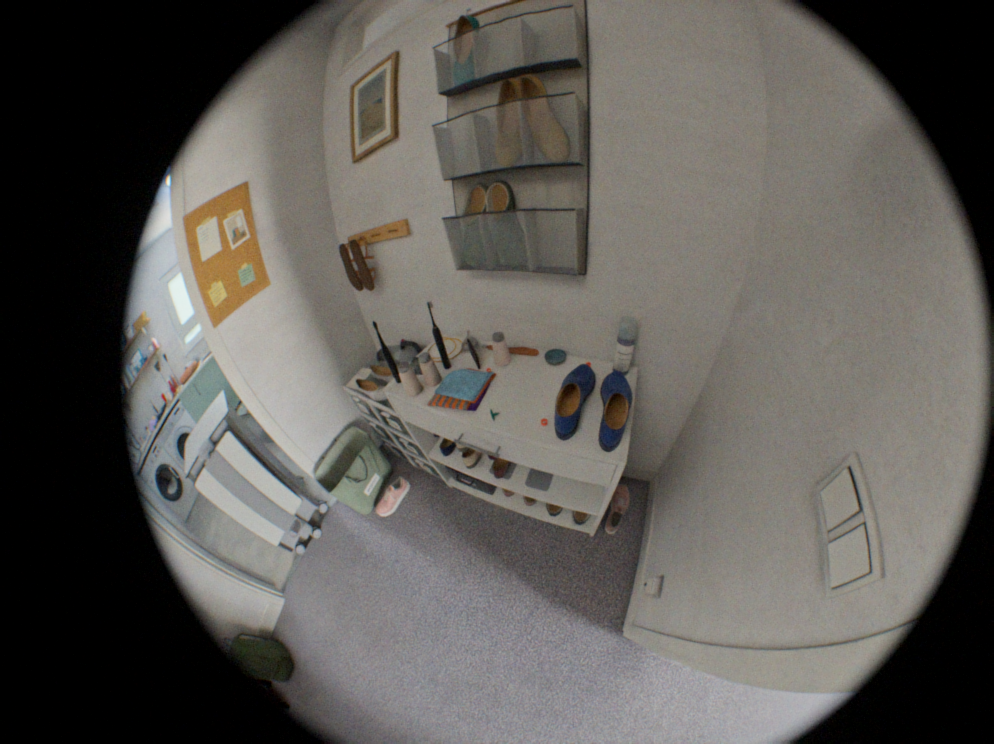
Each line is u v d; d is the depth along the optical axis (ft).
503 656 1.816
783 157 0.796
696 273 1.876
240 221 0.914
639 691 1.273
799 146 0.591
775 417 1.095
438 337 2.378
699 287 1.940
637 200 1.667
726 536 1.209
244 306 1.419
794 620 0.323
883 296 0.334
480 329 3.036
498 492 3.698
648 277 2.053
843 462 0.476
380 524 3.168
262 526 1.407
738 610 0.693
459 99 1.295
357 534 2.906
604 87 1.091
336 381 3.328
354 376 3.405
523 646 1.969
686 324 2.199
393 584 2.404
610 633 2.103
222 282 0.948
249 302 1.490
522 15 0.515
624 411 2.085
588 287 2.296
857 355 0.503
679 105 1.028
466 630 2.073
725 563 1.067
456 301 2.868
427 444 3.199
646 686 1.323
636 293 2.184
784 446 0.943
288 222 1.725
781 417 1.033
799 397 0.898
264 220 1.314
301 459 2.552
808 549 0.495
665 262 1.917
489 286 2.605
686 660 0.746
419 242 2.463
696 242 1.714
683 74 0.813
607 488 2.290
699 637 0.828
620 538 3.261
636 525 3.405
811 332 0.839
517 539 3.286
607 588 2.658
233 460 1.195
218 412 1.222
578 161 1.440
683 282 1.968
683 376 2.564
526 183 1.789
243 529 1.720
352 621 1.634
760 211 1.302
